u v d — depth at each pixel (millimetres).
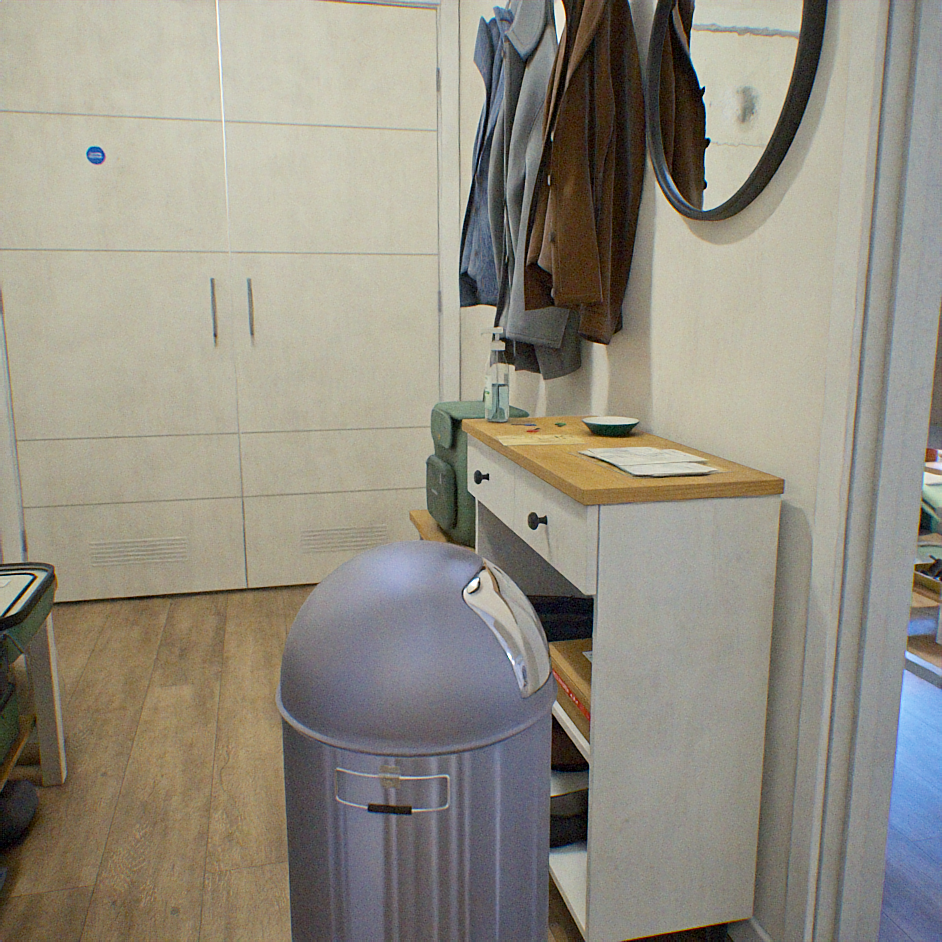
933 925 1520
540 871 1134
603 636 1235
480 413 2108
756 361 1343
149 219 2948
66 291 2929
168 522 3147
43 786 1952
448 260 3191
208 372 3084
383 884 1029
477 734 1010
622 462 1330
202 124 2933
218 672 2549
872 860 1261
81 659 2641
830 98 1145
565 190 1681
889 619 1189
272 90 2964
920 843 1749
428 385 3278
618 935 1336
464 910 1046
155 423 3074
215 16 2882
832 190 1150
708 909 1367
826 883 1248
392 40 3025
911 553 1177
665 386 1646
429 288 3212
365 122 3053
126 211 2927
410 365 3248
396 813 1003
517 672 1043
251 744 2137
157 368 3042
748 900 1383
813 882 1250
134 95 2869
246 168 2990
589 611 1850
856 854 1236
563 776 1773
